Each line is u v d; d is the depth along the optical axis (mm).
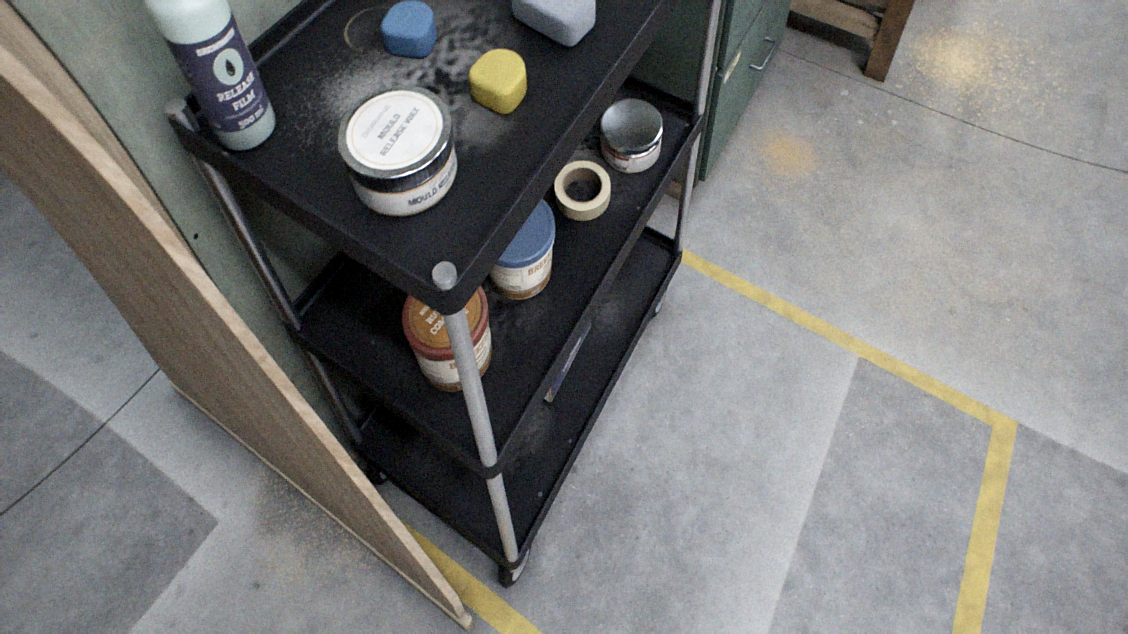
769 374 1616
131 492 1491
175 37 681
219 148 758
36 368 1659
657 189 1206
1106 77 2128
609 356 1468
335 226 696
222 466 1517
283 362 1174
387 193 705
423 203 726
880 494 1460
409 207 722
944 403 1570
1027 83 2135
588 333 1500
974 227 1841
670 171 1234
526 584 1373
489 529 1276
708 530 1424
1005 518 1430
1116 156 1959
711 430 1542
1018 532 1416
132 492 1491
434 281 651
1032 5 2332
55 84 728
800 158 1989
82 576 1405
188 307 889
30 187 938
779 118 2079
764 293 1739
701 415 1562
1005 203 1883
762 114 2090
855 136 2032
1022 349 1641
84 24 732
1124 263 1768
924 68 2187
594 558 1397
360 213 735
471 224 725
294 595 1371
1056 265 1770
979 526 1422
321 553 1413
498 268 1055
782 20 2012
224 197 873
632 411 1569
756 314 1706
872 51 2112
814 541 1410
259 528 1443
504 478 1327
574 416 1394
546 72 855
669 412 1567
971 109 2083
